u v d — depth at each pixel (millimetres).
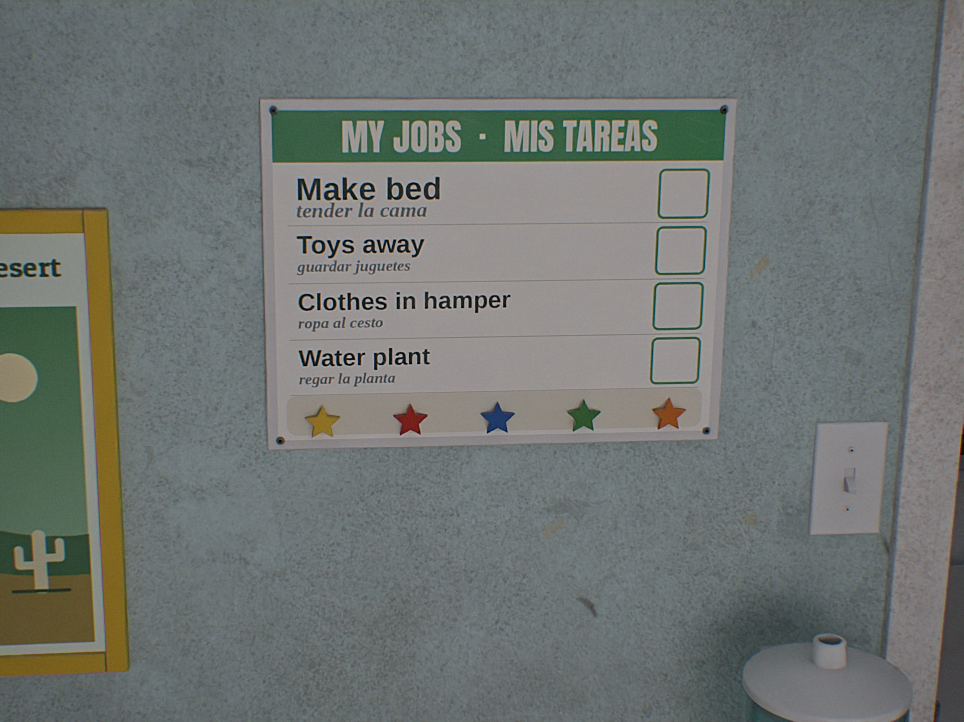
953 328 1555
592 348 1525
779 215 1517
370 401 1516
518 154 1467
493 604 1593
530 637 1607
